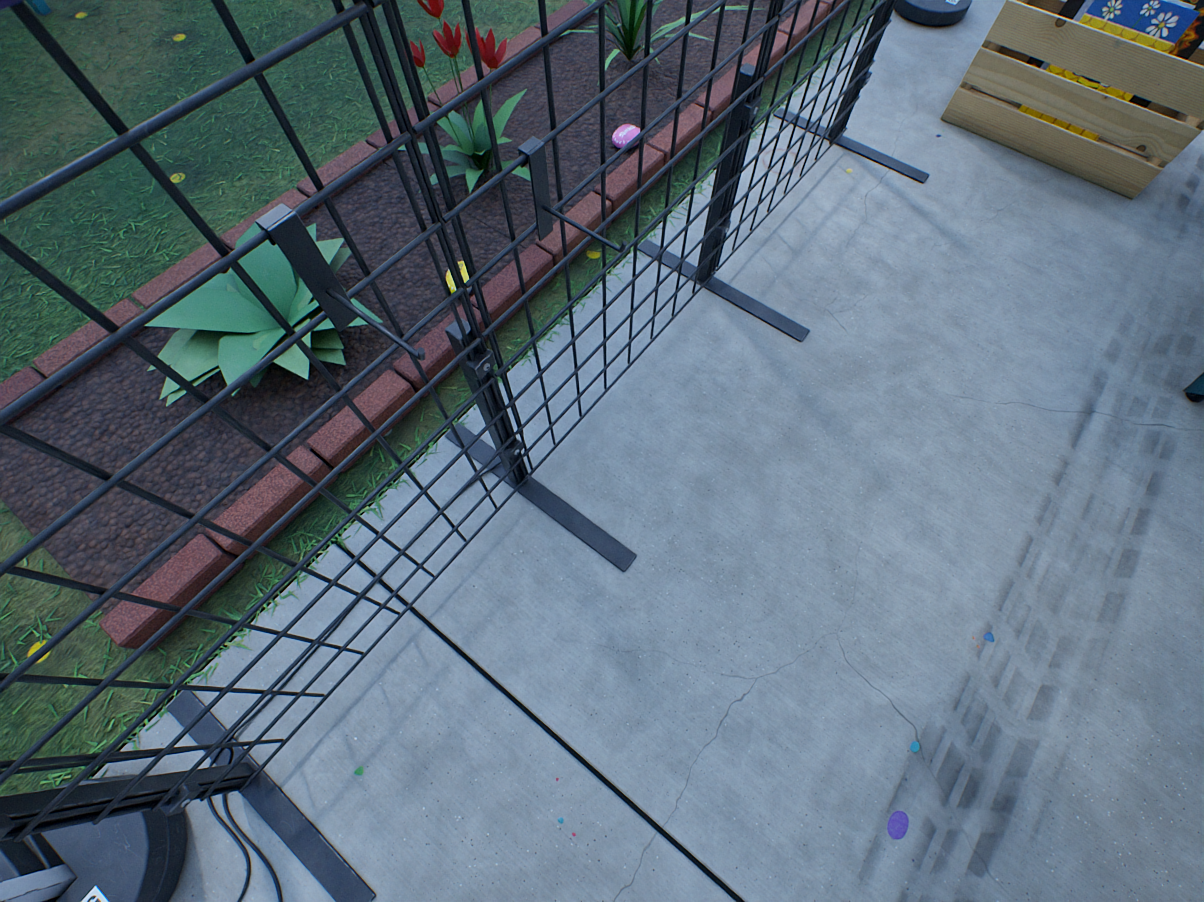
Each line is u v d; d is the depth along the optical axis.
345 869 0.723
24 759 0.417
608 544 0.915
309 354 0.424
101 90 1.426
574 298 0.710
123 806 0.567
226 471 0.932
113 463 0.937
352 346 1.045
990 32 1.225
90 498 0.344
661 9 1.550
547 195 0.534
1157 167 1.219
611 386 1.016
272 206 1.164
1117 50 1.125
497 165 0.472
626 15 1.372
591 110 1.355
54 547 0.873
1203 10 1.174
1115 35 1.115
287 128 0.319
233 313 1.002
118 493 0.914
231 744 0.660
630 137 1.268
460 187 1.234
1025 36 1.195
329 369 1.022
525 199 1.219
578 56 1.450
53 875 0.650
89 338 1.010
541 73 1.417
